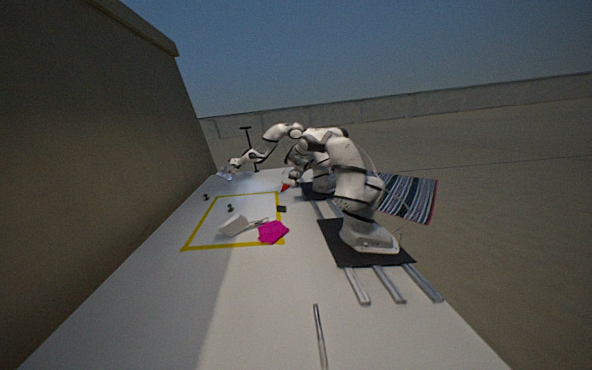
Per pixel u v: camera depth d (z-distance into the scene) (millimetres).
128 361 437
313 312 494
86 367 436
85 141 832
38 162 657
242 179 1676
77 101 828
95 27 990
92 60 938
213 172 2326
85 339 497
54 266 650
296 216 965
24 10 695
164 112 1490
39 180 651
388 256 614
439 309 465
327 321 469
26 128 641
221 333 471
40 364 453
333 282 572
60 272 663
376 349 404
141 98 1250
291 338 443
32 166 639
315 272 616
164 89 1550
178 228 990
